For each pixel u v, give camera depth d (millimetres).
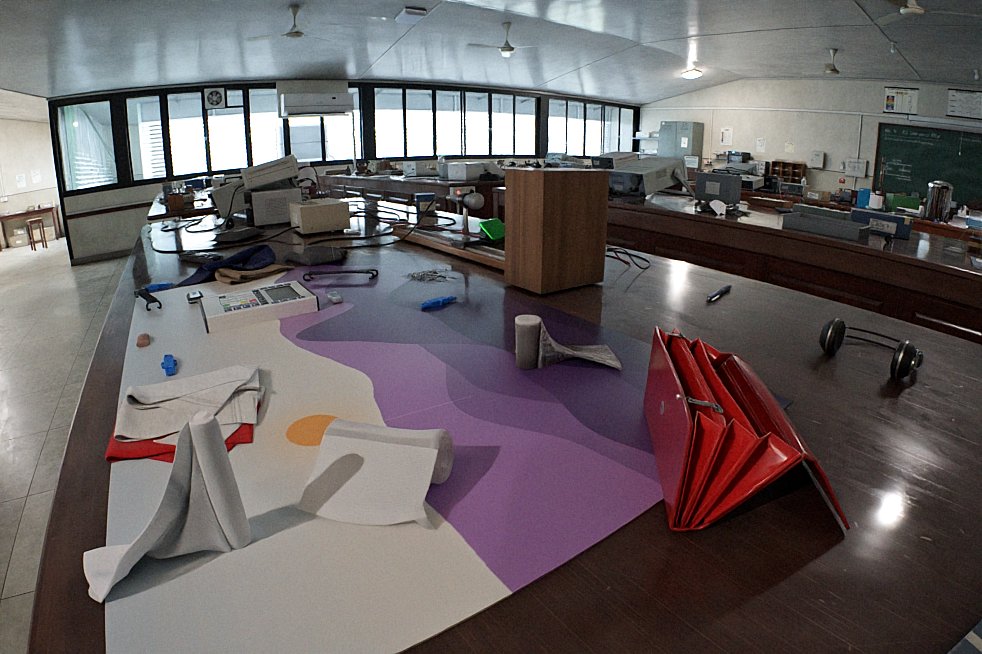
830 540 307
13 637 929
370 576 299
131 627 236
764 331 725
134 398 479
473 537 336
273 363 618
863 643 221
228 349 661
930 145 6439
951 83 5837
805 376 569
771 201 2720
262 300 798
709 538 325
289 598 276
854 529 313
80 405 496
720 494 316
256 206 1800
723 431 302
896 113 6797
